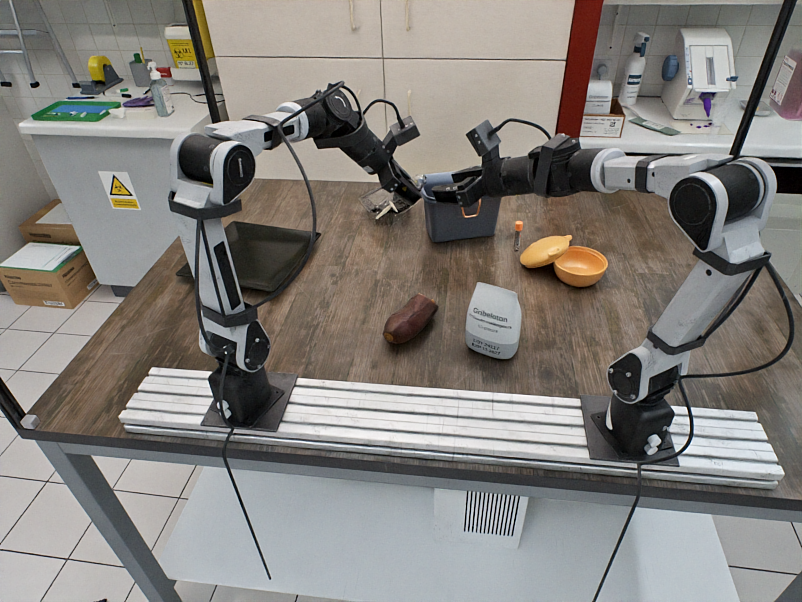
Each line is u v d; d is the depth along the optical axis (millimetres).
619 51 2181
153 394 967
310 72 1898
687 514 1497
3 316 2649
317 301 1219
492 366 1045
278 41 1850
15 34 2360
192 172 705
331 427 898
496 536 1407
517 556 1418
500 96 1855
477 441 860
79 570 1662
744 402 959
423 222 1479
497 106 1877
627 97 2173
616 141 1917
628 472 841
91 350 1112
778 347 1065
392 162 999
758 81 1358
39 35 2364
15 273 2583
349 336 1124
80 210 2369
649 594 1336
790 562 1622
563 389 995
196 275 666
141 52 2351
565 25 1695
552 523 1487
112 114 2124
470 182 872
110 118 2139
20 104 2716
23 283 2617
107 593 1606
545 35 1720
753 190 578
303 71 1900
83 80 2589
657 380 759
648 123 2002
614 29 2125
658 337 711
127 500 1845
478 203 1332
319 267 1324
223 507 1552
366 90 1909
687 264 1292
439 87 1866
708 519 1484
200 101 2272
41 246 2733
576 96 1805
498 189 864
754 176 580
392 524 1497
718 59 1928
